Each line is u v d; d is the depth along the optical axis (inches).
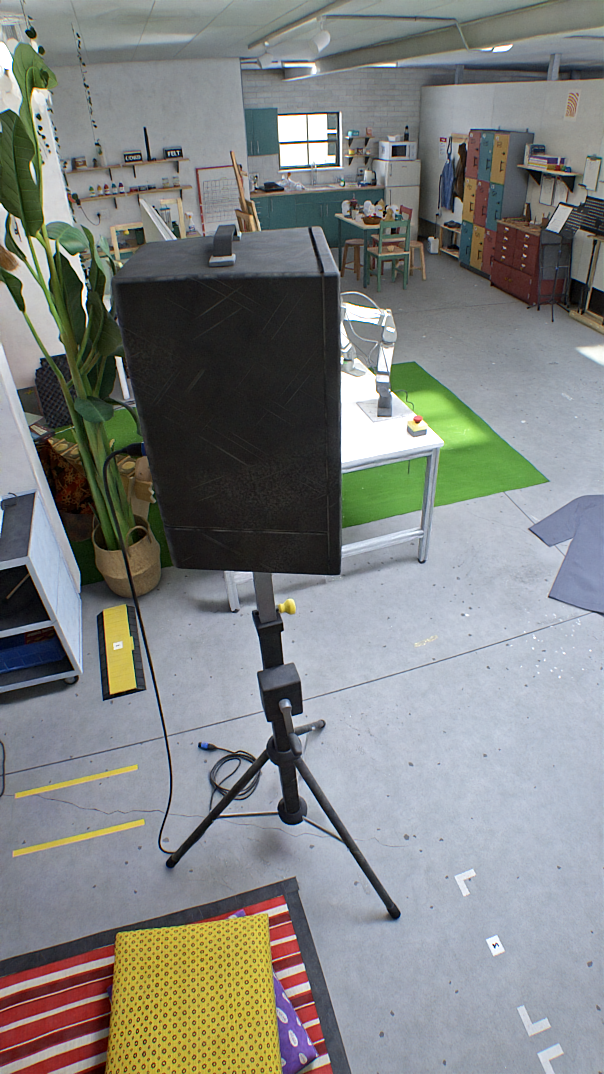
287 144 315.96
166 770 83.70
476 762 83.41
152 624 106.84
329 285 26.59
